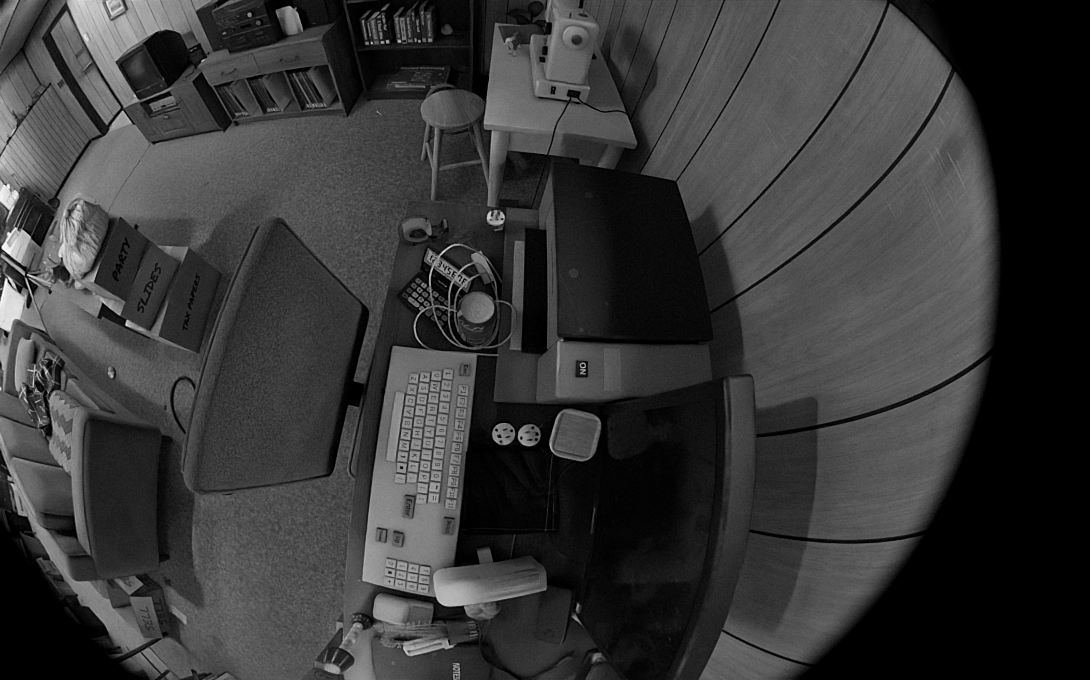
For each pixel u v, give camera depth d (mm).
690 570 140
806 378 282
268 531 889
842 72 186
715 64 512
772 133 379
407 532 397
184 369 1200
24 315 1154
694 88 615
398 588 343
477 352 562
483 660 265
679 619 113
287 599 725
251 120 2054
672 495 212
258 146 1923
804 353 297
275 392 424
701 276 448
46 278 853
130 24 1290
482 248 660
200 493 252
